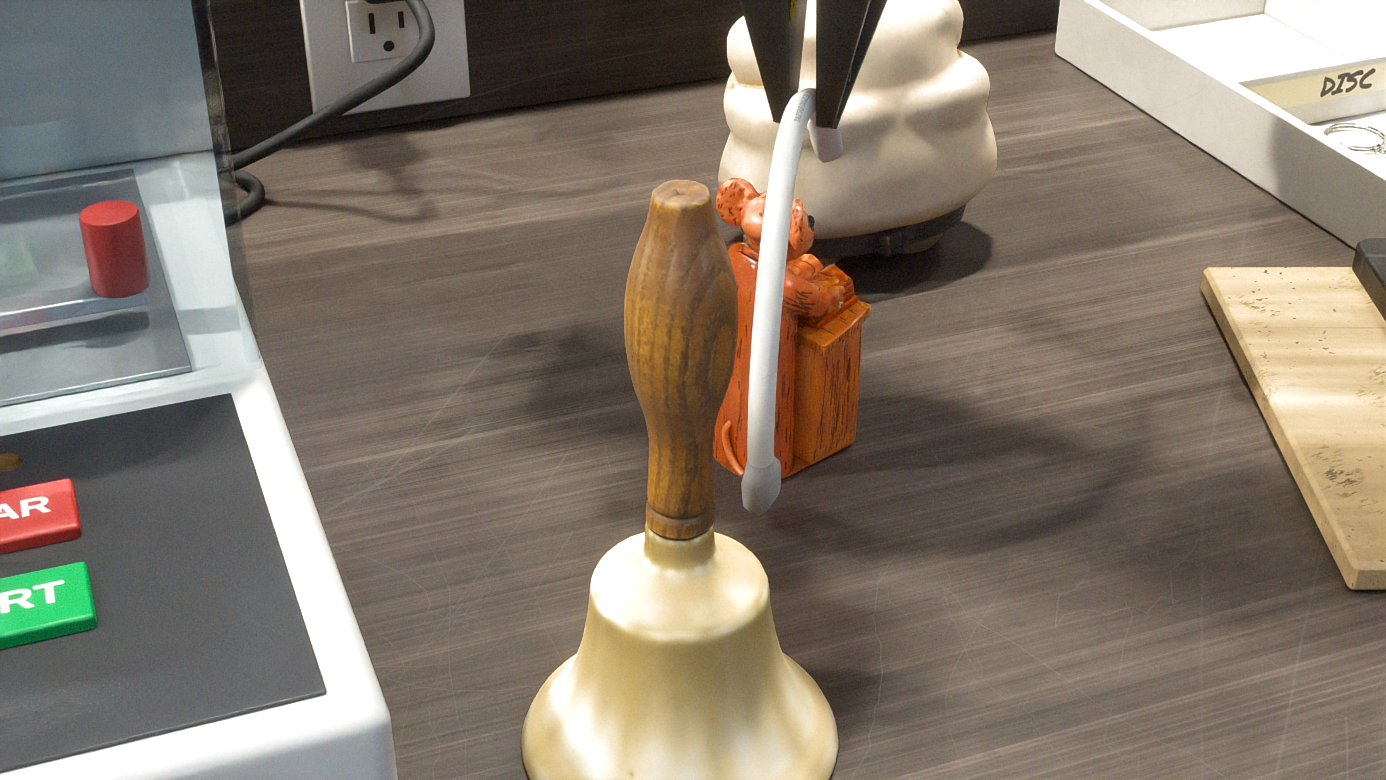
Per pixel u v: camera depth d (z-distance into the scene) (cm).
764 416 51.4
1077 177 77.4
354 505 57.3
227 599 41.6
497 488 58.1
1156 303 68.2
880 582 54.0
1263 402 61.3
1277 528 56.3
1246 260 71.1
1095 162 78.7
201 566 42.6
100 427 47.6
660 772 44.9
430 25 71.1
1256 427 61.1
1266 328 64.5
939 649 51.4
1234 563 54.8
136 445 46.9
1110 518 56.7
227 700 38.7
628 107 83.7
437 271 70.3
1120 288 69.2
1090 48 86.1
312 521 44.5
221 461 46.3
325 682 39.4
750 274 55.3
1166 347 65.5
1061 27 88.1
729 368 41.6
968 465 59.2
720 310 40.4
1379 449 58.0
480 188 76.5
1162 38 89.6
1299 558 55.0
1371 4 93.6
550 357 64.9
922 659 51.1
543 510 57.1
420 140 80.6
